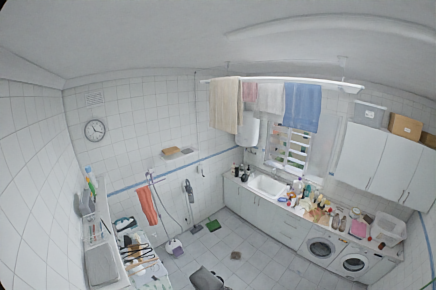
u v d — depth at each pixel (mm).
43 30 127
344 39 415
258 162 2834
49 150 504
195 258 1951
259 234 2409
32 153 313
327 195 1921
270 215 2160
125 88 1274
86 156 1129
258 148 2672
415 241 532
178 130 1894
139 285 849
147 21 376
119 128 1346
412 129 712
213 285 1174
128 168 1522
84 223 690
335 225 1394
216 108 1226
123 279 443
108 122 1241
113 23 311
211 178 2593
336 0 198
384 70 568
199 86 1924
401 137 821
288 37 571
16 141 196
